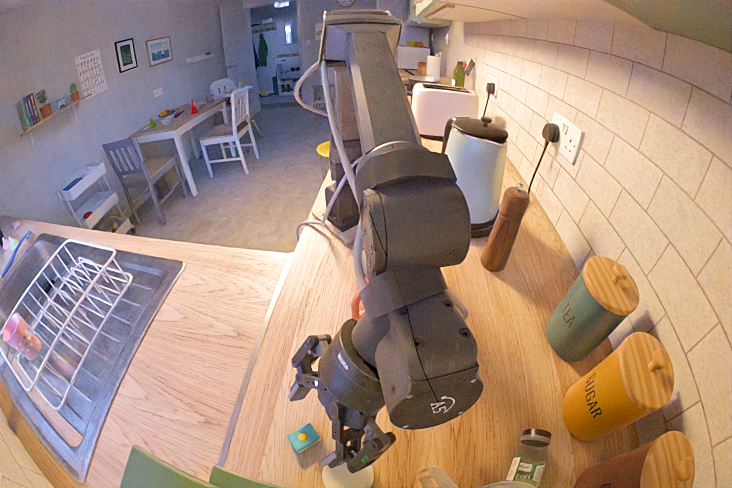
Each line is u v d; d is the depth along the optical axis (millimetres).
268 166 2866
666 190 247
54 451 143
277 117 4330
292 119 4183
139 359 335
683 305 198
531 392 313
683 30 121
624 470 126
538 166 647
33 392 201
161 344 365
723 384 86
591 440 225
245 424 289
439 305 151
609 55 329
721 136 124
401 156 160
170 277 479
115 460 193
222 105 2690
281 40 5173
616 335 337
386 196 152
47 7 593
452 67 1801
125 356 331
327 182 758
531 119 719
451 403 137
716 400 88
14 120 718
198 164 3030
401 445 278
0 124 591
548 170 639
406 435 288
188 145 3092
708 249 162
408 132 186
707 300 154
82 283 444
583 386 257
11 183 803
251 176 2703
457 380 126
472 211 549
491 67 1023
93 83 1432
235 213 2205
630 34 253
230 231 2022
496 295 458
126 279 472
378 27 238
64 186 1329
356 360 194
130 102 1967
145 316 401
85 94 1379
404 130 186
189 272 496
